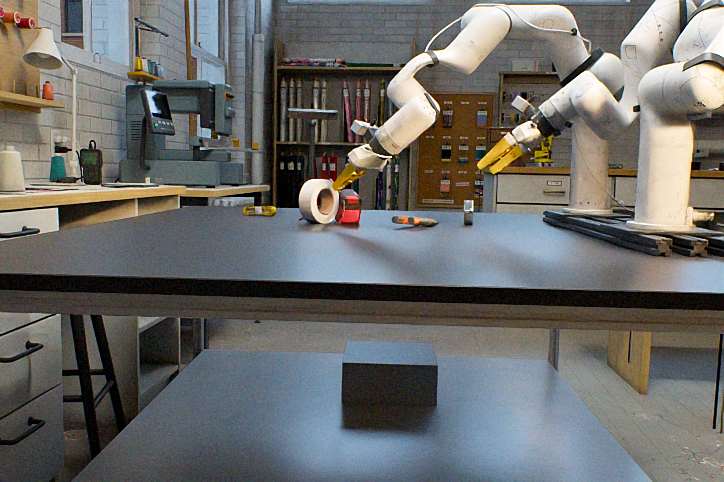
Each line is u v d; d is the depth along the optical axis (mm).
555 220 1892
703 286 876
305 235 1433
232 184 3506
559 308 849
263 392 2014
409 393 1926
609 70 1674
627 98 1517
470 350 3436
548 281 888
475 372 2264
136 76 3164
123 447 1599
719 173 4263
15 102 2403
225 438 1665
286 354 2431
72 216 2288
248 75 5852
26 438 1632
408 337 3677
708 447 2266
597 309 847
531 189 4398
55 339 1749
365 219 1942
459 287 840
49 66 2416
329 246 1237
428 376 1919
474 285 843
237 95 5754
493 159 1572
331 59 6452
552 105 1540
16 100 2325
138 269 912
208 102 3184
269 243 1264
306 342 3522
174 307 874
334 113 2350
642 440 2313
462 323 855
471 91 6629
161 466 1502
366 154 1634
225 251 1129
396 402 1930
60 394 1783
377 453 1597
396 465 1534
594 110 1446
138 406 2343
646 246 1239
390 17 6623
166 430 1707
